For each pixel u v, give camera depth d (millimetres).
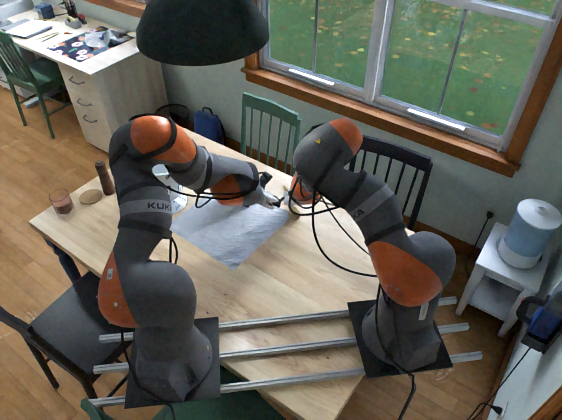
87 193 2008
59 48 3124
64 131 3674
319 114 2795
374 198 1197
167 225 1191
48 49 3118
